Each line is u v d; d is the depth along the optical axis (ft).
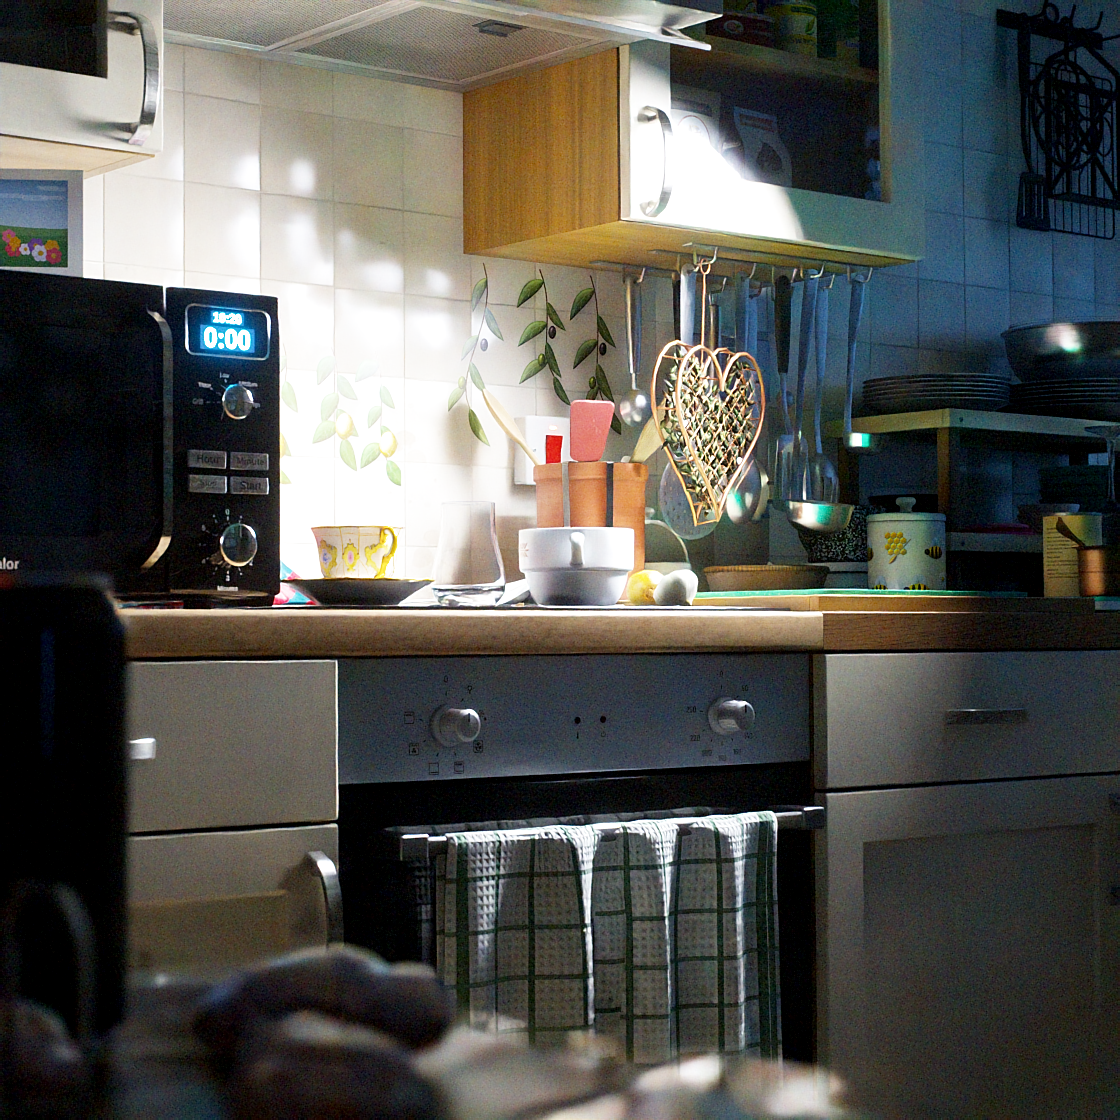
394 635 7.095
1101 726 9.155
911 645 8.501
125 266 8.844
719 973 7.668
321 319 9.382
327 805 6.928
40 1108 2.089
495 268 9.933
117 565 6.882
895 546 10.091
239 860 6.736
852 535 10.470
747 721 7.910
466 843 7.082
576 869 7.277
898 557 10.086
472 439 9.831
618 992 7.438
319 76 9.411
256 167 9.215
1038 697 8.928
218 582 7.091
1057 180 12.027
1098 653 9.158
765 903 7.850
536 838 7.256
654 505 10.445
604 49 9.130
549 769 7.525
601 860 7.432
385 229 9.589
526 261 10.038
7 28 8.521
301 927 6.859
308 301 9.346
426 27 8.807
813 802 8.262
